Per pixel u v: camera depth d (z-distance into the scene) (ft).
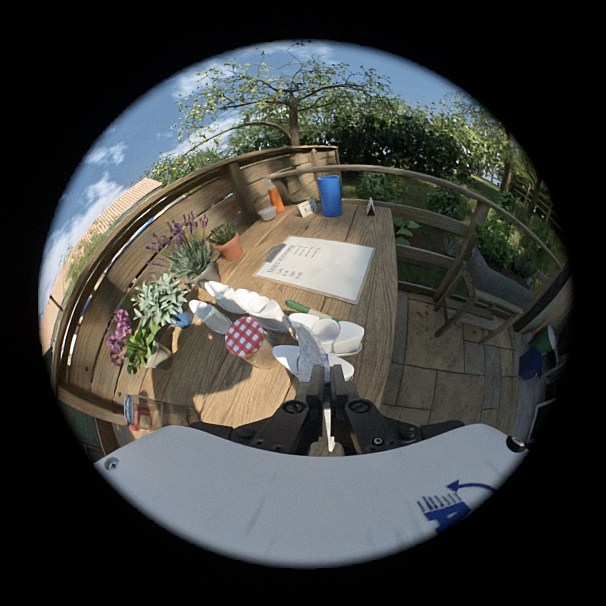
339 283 1.195
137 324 1.154
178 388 0.903
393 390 2.655
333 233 1.669
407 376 2.737
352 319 1.015
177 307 1.086
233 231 1.491
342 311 1.066
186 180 1.118
